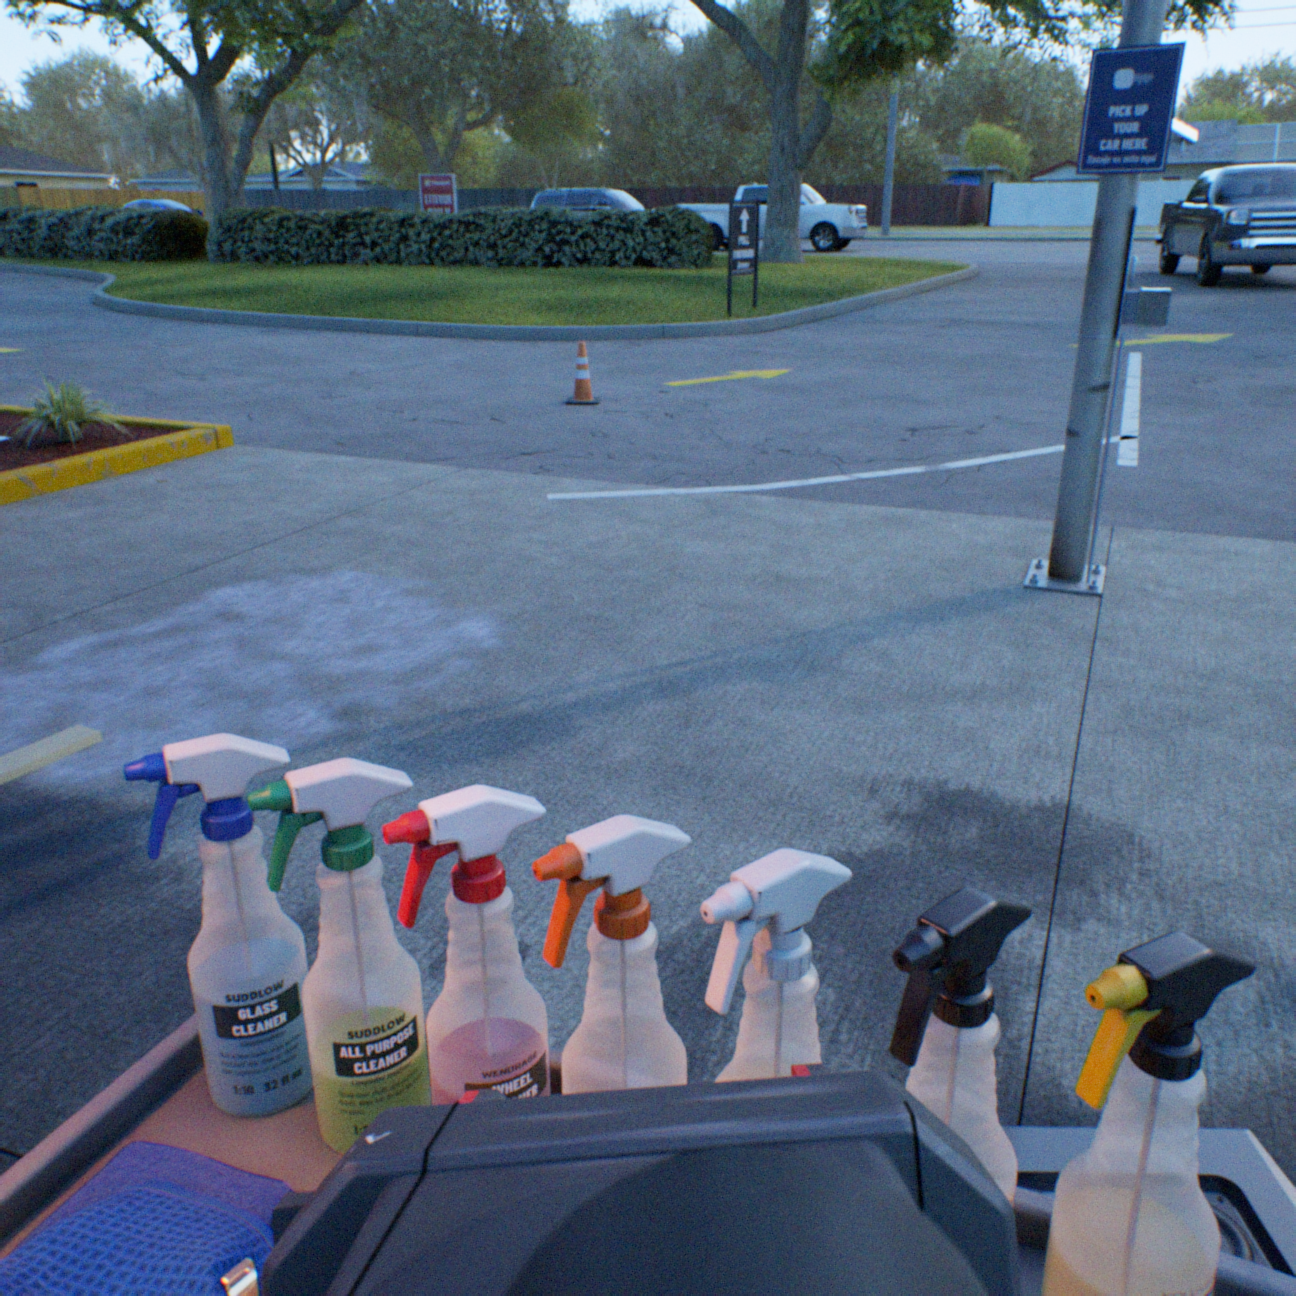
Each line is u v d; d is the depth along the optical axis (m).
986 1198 0.182
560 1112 0.196
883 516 5.816
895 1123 0.183
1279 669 3.892
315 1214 0.182
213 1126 0.900
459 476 6.707
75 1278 0.707
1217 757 3.283
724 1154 0.070
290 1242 0.181
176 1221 0.762
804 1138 0.182
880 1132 0.182
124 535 5.511
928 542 5.366
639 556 5.182
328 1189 0.183
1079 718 3.533
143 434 7.341
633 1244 0.062
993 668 3.914
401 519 5.795
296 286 17.021
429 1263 0.121
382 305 14.984
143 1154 0.853
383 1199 0.174
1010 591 4.684
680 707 3.620
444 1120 0.196
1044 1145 1.745
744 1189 0.065
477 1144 0.185
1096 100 4.136
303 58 21.556
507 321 13.370
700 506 6.035
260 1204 0.809
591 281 17.393
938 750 3.330
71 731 3.401
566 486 6.471
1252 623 4.313
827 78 19.869
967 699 3.671
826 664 3.954
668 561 5.108
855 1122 0.183
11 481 6.093
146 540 5.430
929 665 3.942
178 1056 0.942
